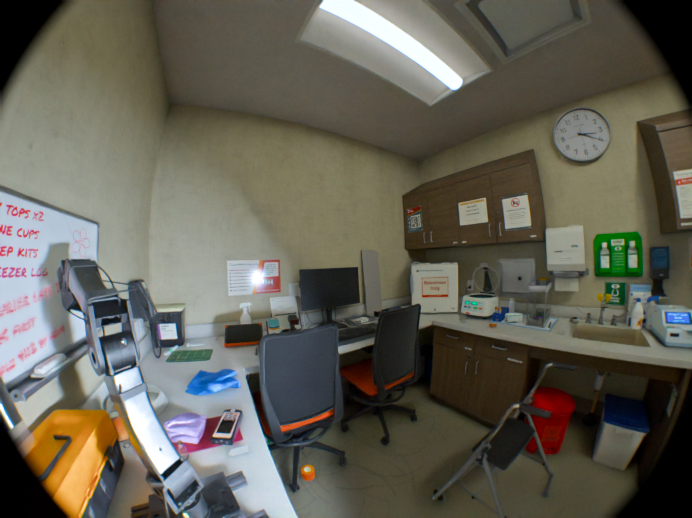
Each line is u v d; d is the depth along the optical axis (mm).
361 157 2229
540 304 1493
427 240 2212
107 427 284
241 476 352
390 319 1345
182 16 621
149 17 521
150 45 650
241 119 1579
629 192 845
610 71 654
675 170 433
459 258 2279
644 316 716
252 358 1116
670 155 442
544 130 1362
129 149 785
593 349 730
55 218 336
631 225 855
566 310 1288
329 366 1119
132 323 280
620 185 898
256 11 715
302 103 1573
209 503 252
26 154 206
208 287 1447
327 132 2019
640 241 797
